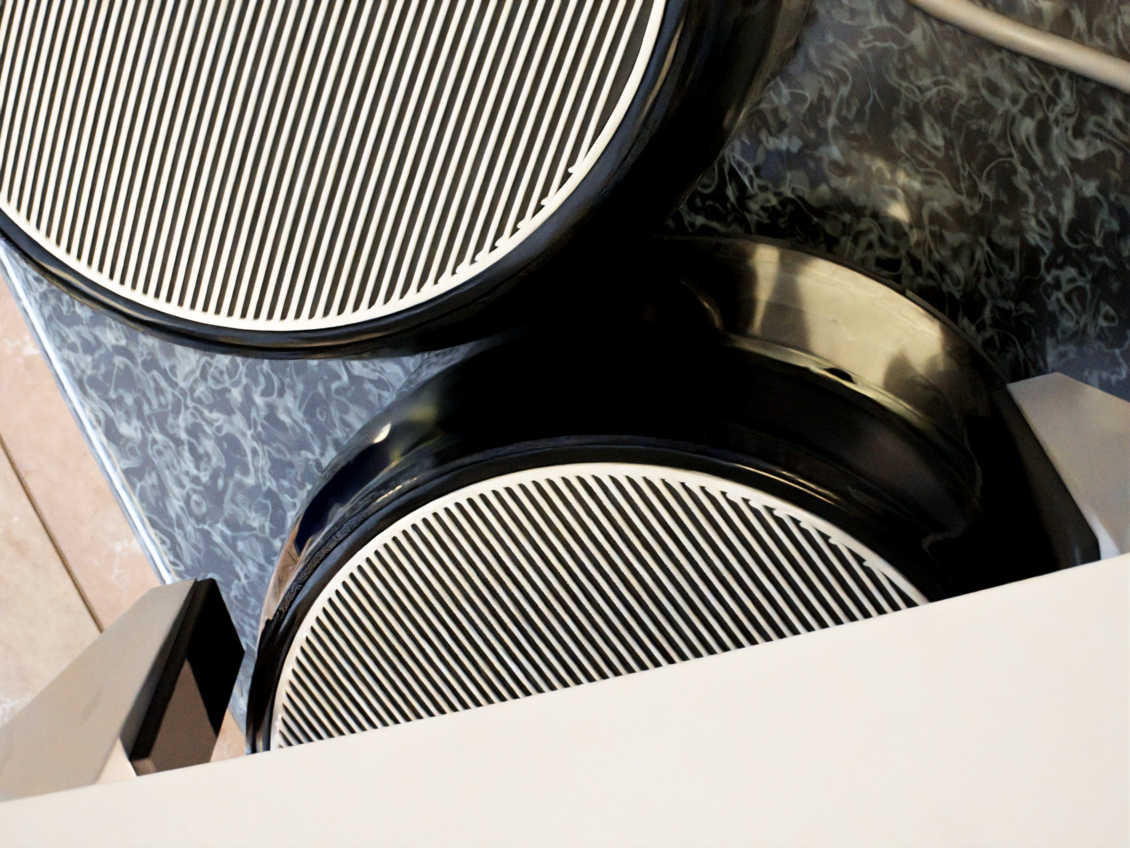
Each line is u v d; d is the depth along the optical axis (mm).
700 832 75
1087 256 185
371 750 89
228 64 129
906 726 79
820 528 134
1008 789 72
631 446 135
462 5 124
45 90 134
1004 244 187
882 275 180
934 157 185
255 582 223
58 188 137
